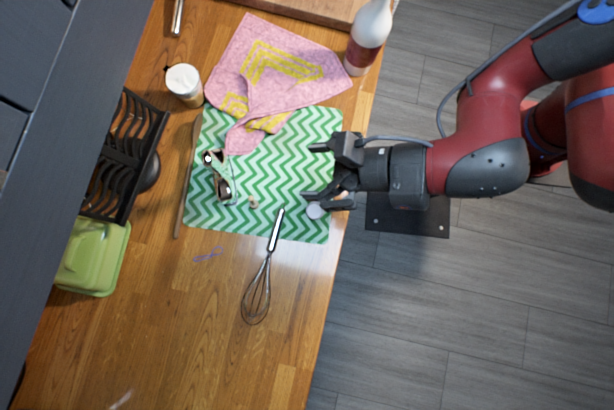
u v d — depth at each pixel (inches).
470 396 62.91
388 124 71.29
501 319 65.47
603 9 14.37
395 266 66.41
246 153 31.85
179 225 30.34
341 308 64.70
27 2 7.51
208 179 31.55
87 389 28.30
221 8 34.67
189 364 28.92
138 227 30.68
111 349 28.88
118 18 10.68
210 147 32.07
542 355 64.64
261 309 29.91
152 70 33.26
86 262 27.24
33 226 9.27
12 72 7.55
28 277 9.55
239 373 28.95
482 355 64.22
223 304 29.86
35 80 8.18
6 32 7.20
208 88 32.46
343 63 33.62
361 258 66.42
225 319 29.65
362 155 19.98
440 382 63.12
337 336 63.81
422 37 75.04
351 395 62.16
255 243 30.85
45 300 10.51
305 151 32.36
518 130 18.02
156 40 33.81
